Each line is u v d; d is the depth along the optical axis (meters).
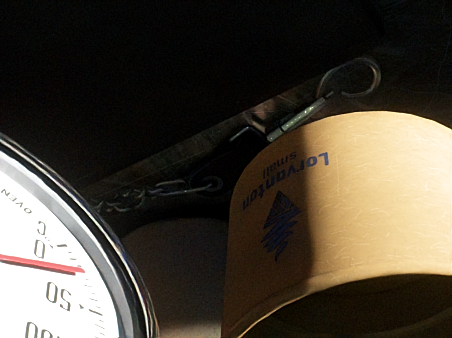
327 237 0.230
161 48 0.331
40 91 0.343
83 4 0.317
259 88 0.346
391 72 0.363
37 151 0.364
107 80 0.341
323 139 0.255
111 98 0.347
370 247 0.223
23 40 0.327
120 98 0.347
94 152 0.366
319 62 0.339
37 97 0.345
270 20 0.325
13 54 0.331
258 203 0.255
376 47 0.337
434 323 0.295
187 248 0.394
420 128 0.257
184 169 0.395
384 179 0.240
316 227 0.233
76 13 0.319
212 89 0.345
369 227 0.228
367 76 0.364
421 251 0.222
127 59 0.334
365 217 0.231
